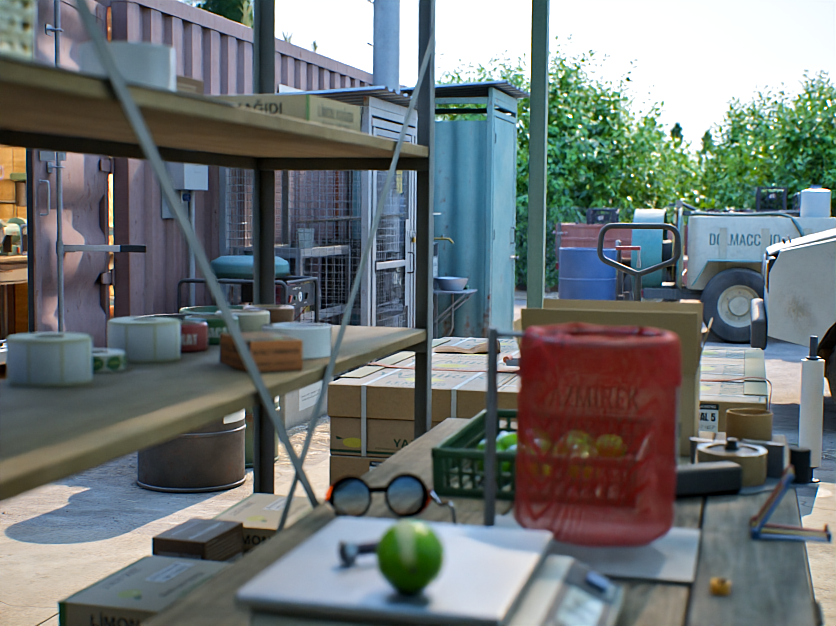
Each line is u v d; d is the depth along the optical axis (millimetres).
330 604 1108
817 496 5765
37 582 4321
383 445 3073
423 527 1128
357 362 2105
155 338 1954
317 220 9384
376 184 8174
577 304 2463
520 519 1545
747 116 26493
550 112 21079
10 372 1692
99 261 7053
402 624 1107
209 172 8281
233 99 2102
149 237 7489
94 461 1259
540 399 1506
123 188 7185
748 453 1953
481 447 2024
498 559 1248
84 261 6807
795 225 12489
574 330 1639
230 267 7476
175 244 7801
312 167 2591
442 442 1924
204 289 8324
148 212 7475
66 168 6513
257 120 1648
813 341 6038
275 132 1764
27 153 6067
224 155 2454
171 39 7675
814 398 6023
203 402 1561
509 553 1270
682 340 2177
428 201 2532
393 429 3064
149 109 1379
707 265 12766
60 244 6276
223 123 1591
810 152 20355
